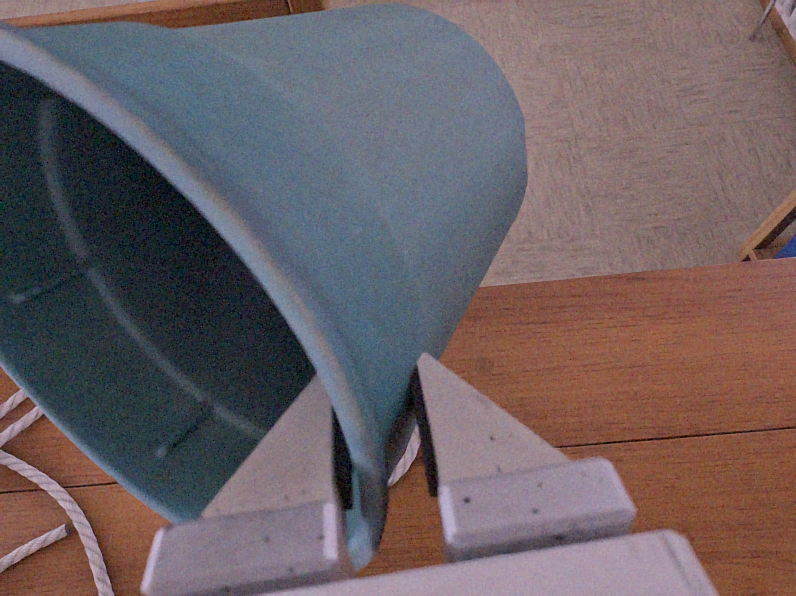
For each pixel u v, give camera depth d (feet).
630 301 1.392
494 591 0.229
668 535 0.242
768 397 1.259
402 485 1.239
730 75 4.915
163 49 0.342
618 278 1.423
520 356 1.351
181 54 0.344
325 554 0.269
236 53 0.396
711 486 1.186
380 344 0.353
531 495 0.284
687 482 1.194
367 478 0.336
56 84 0.271
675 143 4.632
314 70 0.424
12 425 1.337
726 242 4.179
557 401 1.295
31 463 1.332
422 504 1.218
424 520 1.203
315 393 0.386
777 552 1.121
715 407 1.259
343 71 0.446
